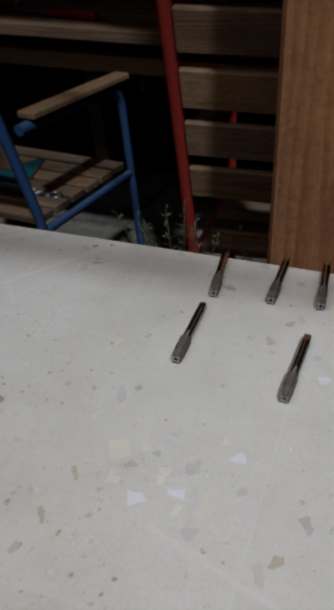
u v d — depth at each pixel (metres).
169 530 0.247
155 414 0.305
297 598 0.223
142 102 3.501
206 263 0.438
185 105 0.828
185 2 1.680
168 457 0.281
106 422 0.300
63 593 0.224
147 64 1.363
